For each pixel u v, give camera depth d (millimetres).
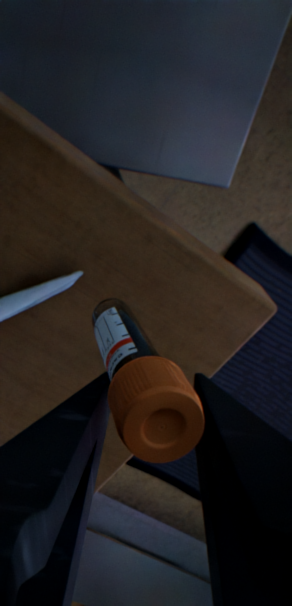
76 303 247
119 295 244
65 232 226
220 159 359
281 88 815
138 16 310
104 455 310
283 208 930
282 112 836
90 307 248
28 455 95
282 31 314
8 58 324
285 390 1179
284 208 930
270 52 321
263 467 87
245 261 989
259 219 943
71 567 106
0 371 272
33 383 277
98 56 323
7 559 65
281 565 66
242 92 334
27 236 227
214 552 104
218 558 101
